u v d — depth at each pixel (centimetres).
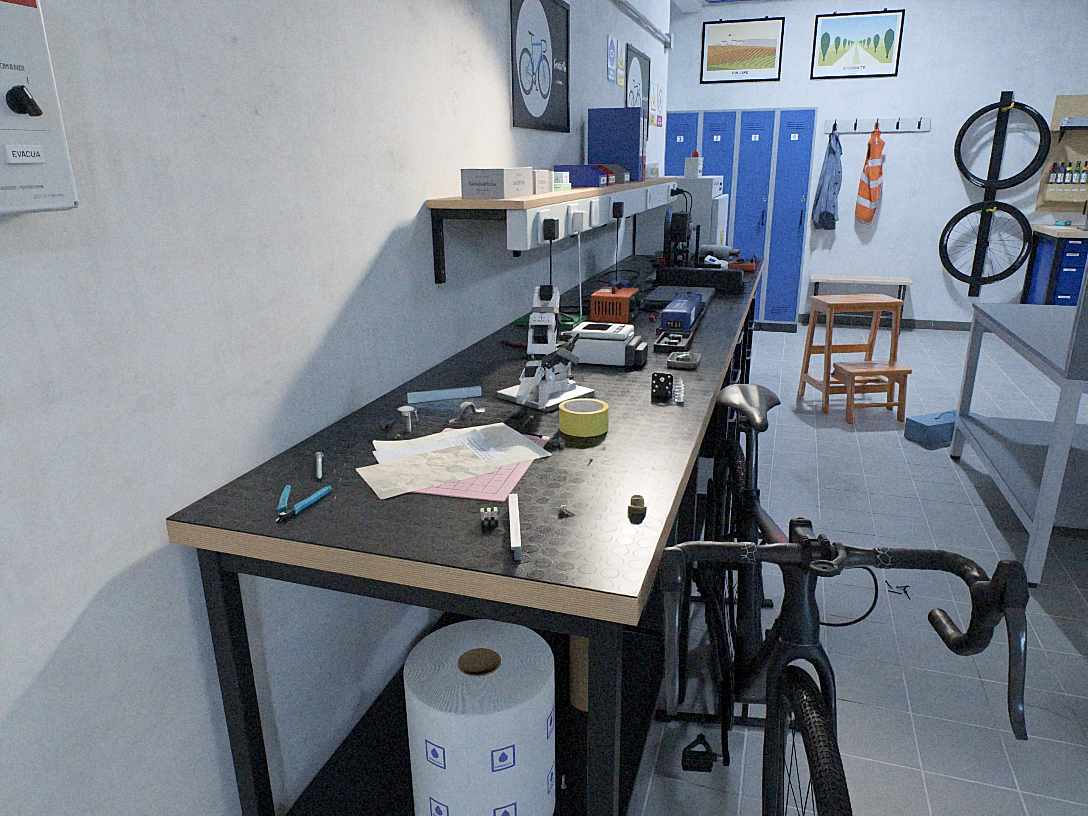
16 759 98.1
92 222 101.9
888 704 204.0
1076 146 575.1
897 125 607.4
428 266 197.0
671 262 342.3
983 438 330.3
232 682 125.4
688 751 155.1
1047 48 564.2
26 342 94.5
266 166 134.0
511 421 157.5
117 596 111.2
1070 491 277.5
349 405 166.6
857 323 662.5
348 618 174.1
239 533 111.9
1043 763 183.7
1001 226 596.4
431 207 192.0
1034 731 194.0
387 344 180.2
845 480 345.6
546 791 140.8
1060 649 226.0
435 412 163.6
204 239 121.4
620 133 315.0
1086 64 559.8
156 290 113.1
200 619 128.1
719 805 172.7
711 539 230.2
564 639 200.2
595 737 105.1
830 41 605.6
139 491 113.4
